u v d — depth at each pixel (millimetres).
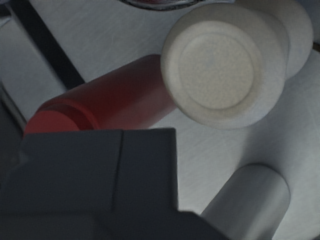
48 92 632
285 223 560
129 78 484
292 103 527
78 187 52
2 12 612
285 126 535
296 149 537
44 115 411
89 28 581
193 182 584
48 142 60
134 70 502
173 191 51
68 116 405
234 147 558
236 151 559
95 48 584
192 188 586
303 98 522
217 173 572
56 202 50
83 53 591
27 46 627
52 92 631
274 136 541
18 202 51
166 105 520
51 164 56
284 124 535
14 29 627
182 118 570
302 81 519
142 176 53
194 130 569
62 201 50
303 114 526
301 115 527
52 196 51
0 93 651
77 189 52
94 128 416
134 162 55
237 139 555
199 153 573
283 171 547
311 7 500
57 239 50
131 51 571
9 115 649
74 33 588
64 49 597
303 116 527
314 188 540
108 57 582
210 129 562
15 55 635
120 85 466
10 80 646
